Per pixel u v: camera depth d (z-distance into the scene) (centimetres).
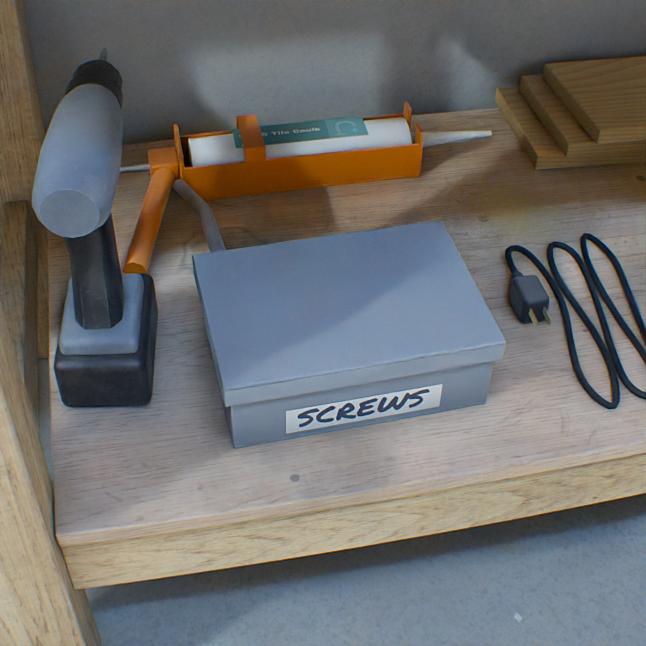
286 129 97.6
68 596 71.9
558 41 113.0
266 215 96.0
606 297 87.3
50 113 106.1
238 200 97.8
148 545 73.0
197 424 76.7
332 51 108.3
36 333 94.6
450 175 101.4
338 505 72.9
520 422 77.3
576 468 77.7
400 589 94.1
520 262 91.5
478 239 93.9
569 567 95.9
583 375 80.4
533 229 95.2
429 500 76.3
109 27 100.8
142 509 70.7
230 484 72.6
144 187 99.2
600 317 85.5
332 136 97.1
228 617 91.5
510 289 86.4
